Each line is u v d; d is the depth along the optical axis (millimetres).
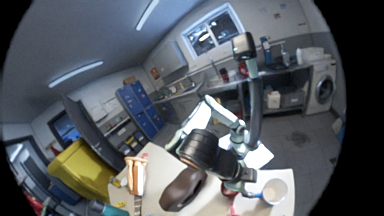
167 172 434
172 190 212
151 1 559
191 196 228
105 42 840
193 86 1867
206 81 1699
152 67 2489
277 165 318
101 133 1543
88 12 263
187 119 177
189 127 155
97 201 131
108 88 1838
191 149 76
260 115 205
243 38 121
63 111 906
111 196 310
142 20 814
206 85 1616
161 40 1745
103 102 1709
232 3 541
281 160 314
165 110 2303
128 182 337
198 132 91
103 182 786
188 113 1858
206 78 1690
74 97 1151
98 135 1364
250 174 62
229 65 1244
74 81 968
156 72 2510
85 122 1062
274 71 512
